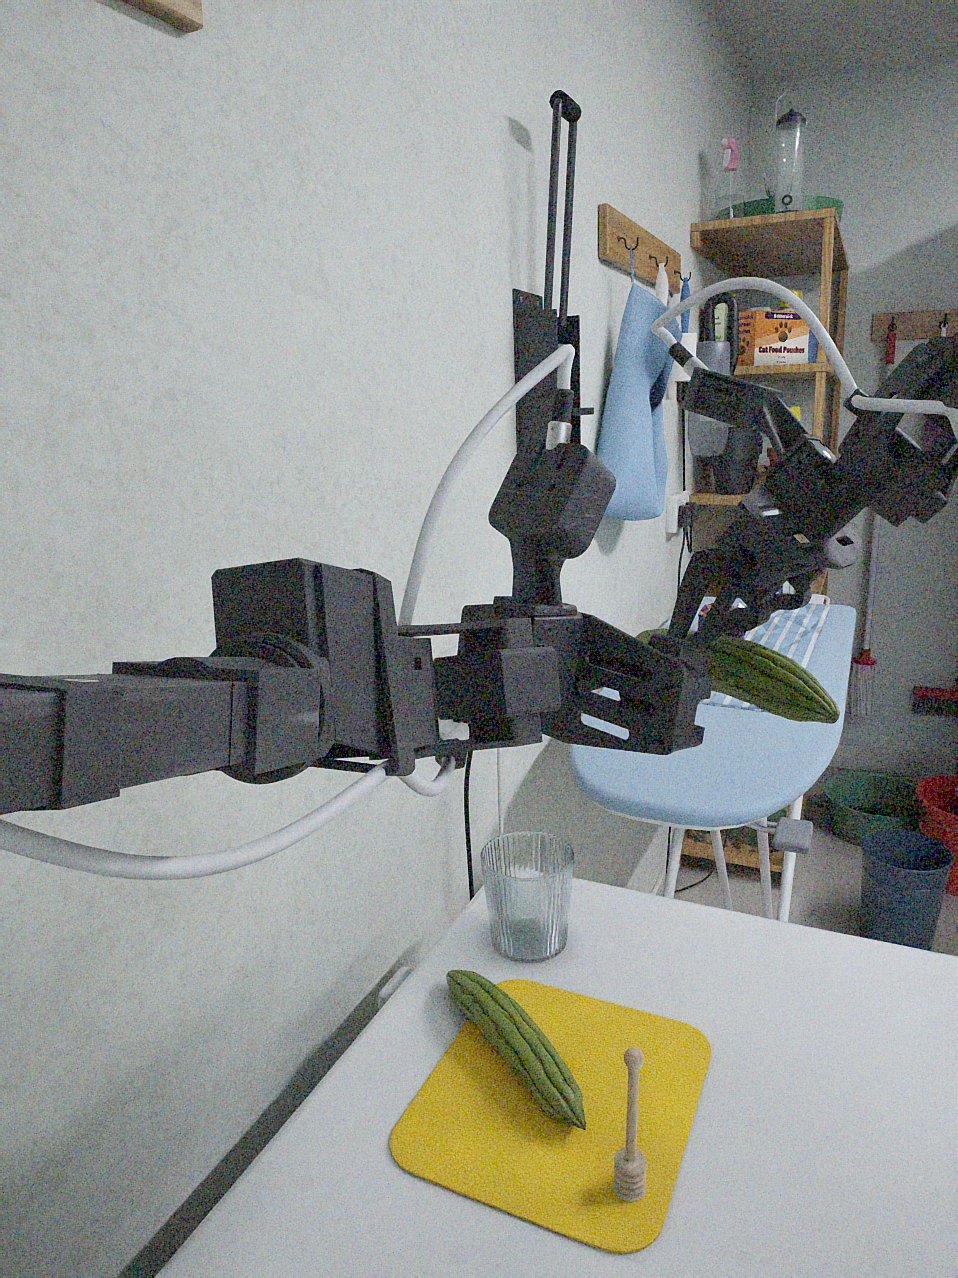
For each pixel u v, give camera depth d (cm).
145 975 59.0
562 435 37.9
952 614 276.1
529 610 37.7
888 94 245.6
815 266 251.3
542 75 109.6
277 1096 74.6
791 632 163.9
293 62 64.8
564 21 115.0
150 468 55.8
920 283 255.4
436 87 85.1
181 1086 63.1
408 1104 59.2
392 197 79.5
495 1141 55.5
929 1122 55.4
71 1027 53.3
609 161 137.6
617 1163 50.6
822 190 260.3
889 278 258.7
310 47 66.5
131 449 54.2
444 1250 48.3
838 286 265.6
